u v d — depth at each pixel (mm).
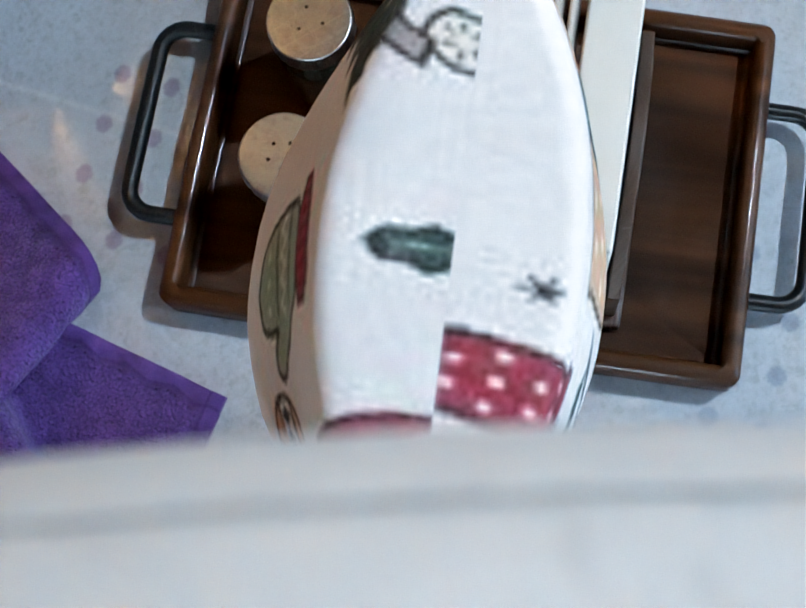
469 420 198
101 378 653
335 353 198
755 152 668
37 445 640
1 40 702
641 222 675
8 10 707
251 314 240
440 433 54
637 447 52
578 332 209
